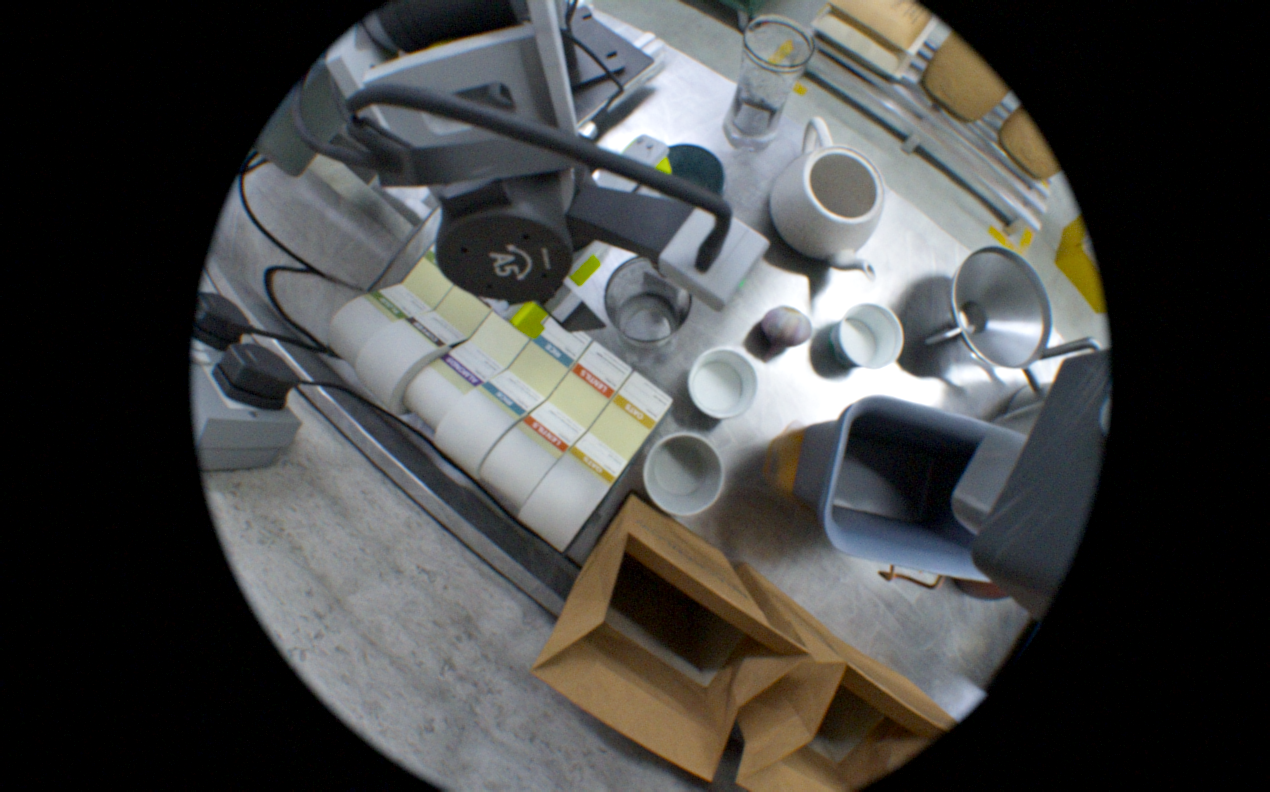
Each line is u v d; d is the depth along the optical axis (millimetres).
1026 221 1308
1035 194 1344
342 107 156
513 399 390
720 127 498
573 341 422
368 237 474
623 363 419
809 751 267
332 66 109
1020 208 1301
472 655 265
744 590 320
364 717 160
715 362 461
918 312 471
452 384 378
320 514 272
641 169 111
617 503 442
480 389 378
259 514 231
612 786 233
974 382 461
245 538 203
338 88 277
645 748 287
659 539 300
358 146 407
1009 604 428
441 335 400
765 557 436
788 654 224
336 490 320
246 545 199
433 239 477
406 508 369
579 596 272
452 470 445
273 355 265
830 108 1478
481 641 286
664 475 439
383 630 229
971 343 420
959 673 418
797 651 215
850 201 475
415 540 340
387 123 140
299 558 229
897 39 1168
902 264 478
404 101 97
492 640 299
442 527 398
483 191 135
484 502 441
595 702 210
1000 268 422
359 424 394
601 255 476
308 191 482
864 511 437
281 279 471
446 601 299
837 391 459
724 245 173
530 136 100
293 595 196
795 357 463
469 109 95
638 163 111
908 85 1388
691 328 466
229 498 214
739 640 287
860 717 295
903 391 459
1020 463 112
